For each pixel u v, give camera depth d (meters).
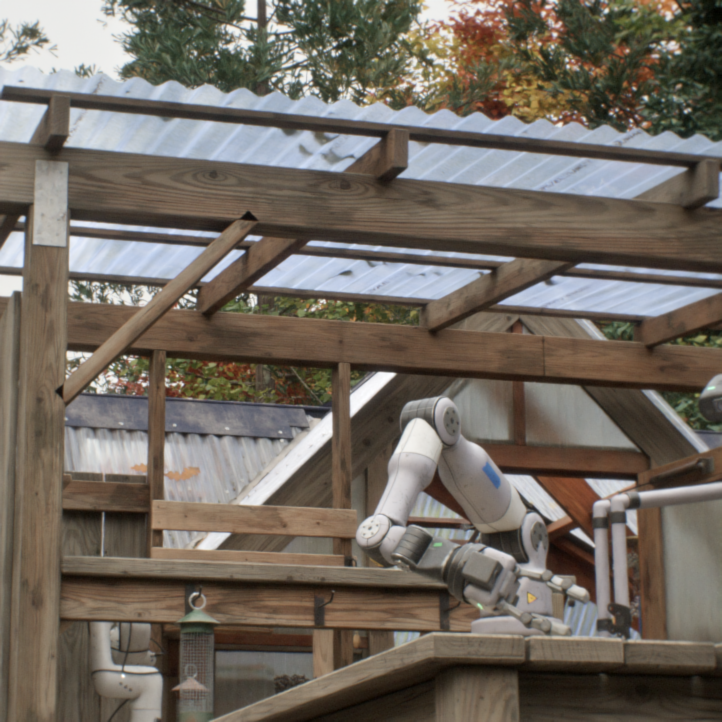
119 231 5.616
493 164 4.824
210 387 26.449
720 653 1.959
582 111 36.729
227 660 6.300
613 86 31.494
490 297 5.943
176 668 6.239
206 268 4.358
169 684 6.221
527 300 6.622
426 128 4.472
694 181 4.651
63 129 4.219
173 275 6.295
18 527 4.121
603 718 1.962
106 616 4.139
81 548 6.098
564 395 6.832
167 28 33.368
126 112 4.354
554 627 2.252
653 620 6.627
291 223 4.436
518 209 4.594
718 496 2.807
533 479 8.007
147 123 4.574
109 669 5.018
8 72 4.165
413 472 2.454
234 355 6.308
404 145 4.415
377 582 4.285
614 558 2.732
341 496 6.283
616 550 2.732
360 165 4.649
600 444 6.823
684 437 6.878
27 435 4.163
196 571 4.186
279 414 8.670
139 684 5.031
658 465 6.826
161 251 5.993
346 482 6.299
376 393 6.620
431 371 6.504
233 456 8.313
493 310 6.611
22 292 4.314
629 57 31.158
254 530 6.161
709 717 1.992
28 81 4.268
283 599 4.247
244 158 4.844
